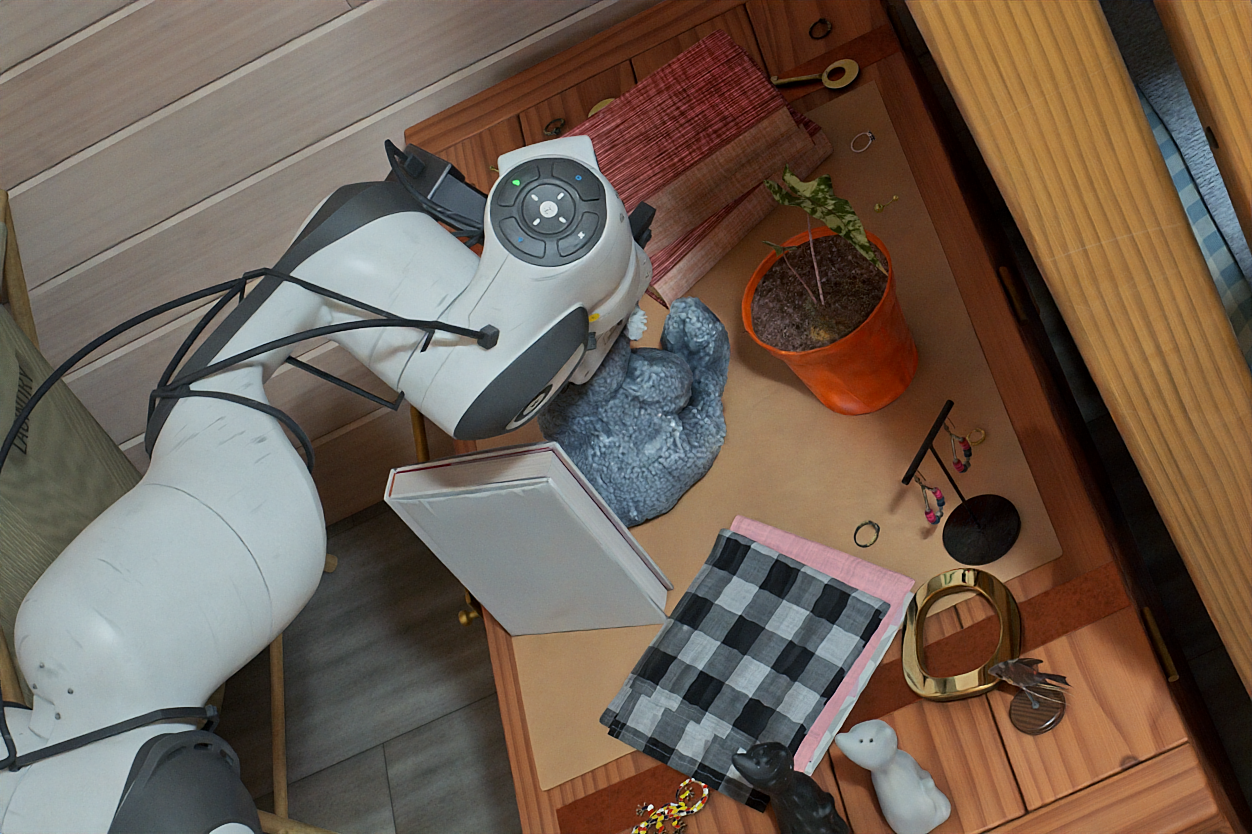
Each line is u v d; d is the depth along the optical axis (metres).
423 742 2.348
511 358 1.349
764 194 1.905
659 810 1.583
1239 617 1.238
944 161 1.890
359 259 1.349
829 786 1.554
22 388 2.033
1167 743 1.485
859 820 1.529
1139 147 0.976
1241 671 1.279
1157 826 1.449
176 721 1.115
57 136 2.125
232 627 1.139
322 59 2.152
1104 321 1.045
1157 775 1.472
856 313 1.662
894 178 1.897
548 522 1.589
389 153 1.468
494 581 1.665
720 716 1.607
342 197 1.367
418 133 2.160
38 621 1.093
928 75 2.369
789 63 2.034
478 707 2.352
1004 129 0.948
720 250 1.899
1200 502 1.157
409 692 2.397
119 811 1.059
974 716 1.549
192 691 1.125
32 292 2.247
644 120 1.901
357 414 2.479
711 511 1.742
